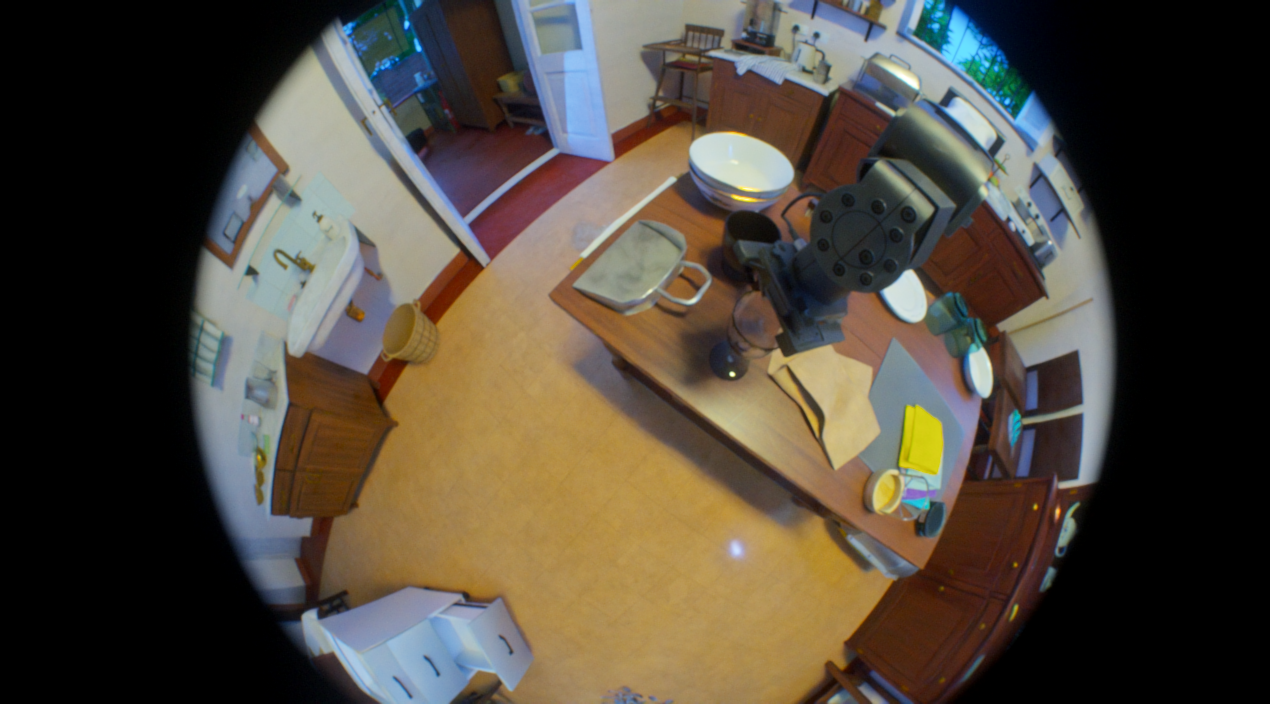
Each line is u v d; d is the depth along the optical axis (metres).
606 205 1.552
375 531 0.944
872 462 0.394
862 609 0.797
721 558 0.983
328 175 0.427
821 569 0.923
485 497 1.069
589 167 1.688
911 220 0.081
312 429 0.574
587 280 0.514
